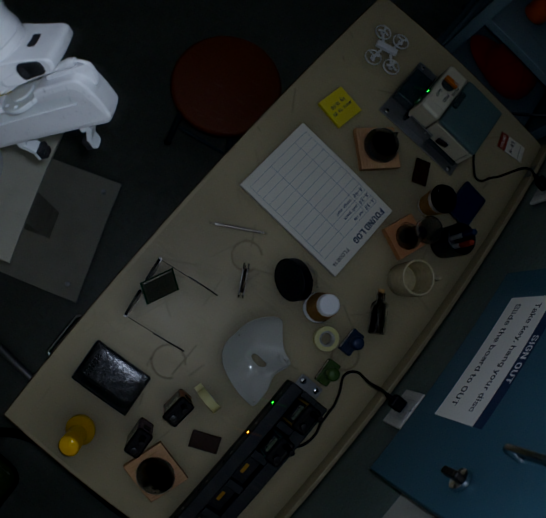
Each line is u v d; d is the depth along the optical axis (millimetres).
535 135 1434
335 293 1194
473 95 1187
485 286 1132
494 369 687
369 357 1193
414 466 679
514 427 559
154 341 1111
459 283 1228
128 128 1907
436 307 1236
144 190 1895
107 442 1068
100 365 1074
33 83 559
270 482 1122
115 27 1937
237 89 1517
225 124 1503
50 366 1064
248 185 1169
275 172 1183
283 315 1167
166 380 1107
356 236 1202
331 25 2106
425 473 644
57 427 1052
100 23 1928
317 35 2088
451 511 540
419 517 734
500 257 1165
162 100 1941
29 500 1692
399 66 1272
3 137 606
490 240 1241
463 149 1186
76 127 588
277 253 1179
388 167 1229
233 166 1182
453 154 1231
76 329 1083
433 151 1274
